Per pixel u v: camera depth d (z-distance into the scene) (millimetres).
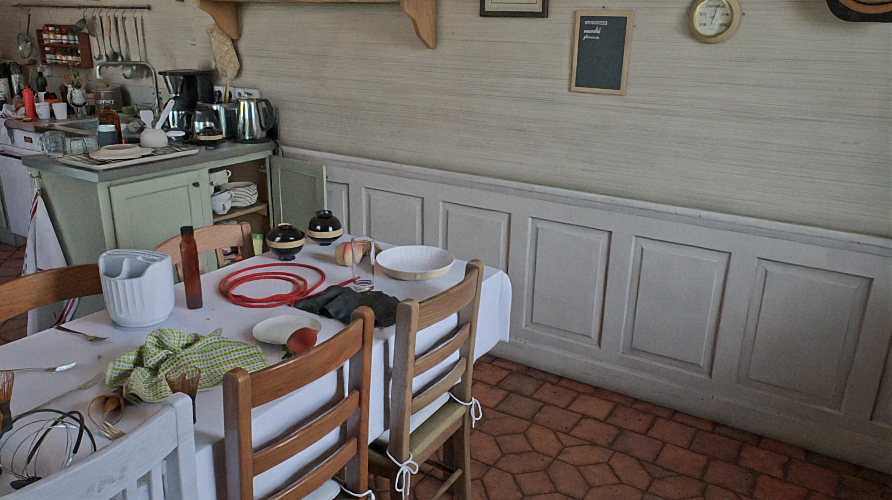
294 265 2116
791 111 2331
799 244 2409
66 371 1476
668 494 2322
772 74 2331
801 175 2367
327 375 1482
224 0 3310
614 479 2392
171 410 1044
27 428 1273
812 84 2276
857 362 2411
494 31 2831
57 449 1214
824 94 2266
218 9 3466
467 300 1747
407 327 1585
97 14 4415
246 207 3706
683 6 2423
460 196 3111
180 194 3215
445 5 2918
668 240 2654
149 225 3107
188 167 3241
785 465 2492
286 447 1298
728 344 2638
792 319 2491
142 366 1488
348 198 3491
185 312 1778
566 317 2990
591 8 2595
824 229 2342
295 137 3587
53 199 3090
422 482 2355
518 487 2345
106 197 2920
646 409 2830
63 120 4151
